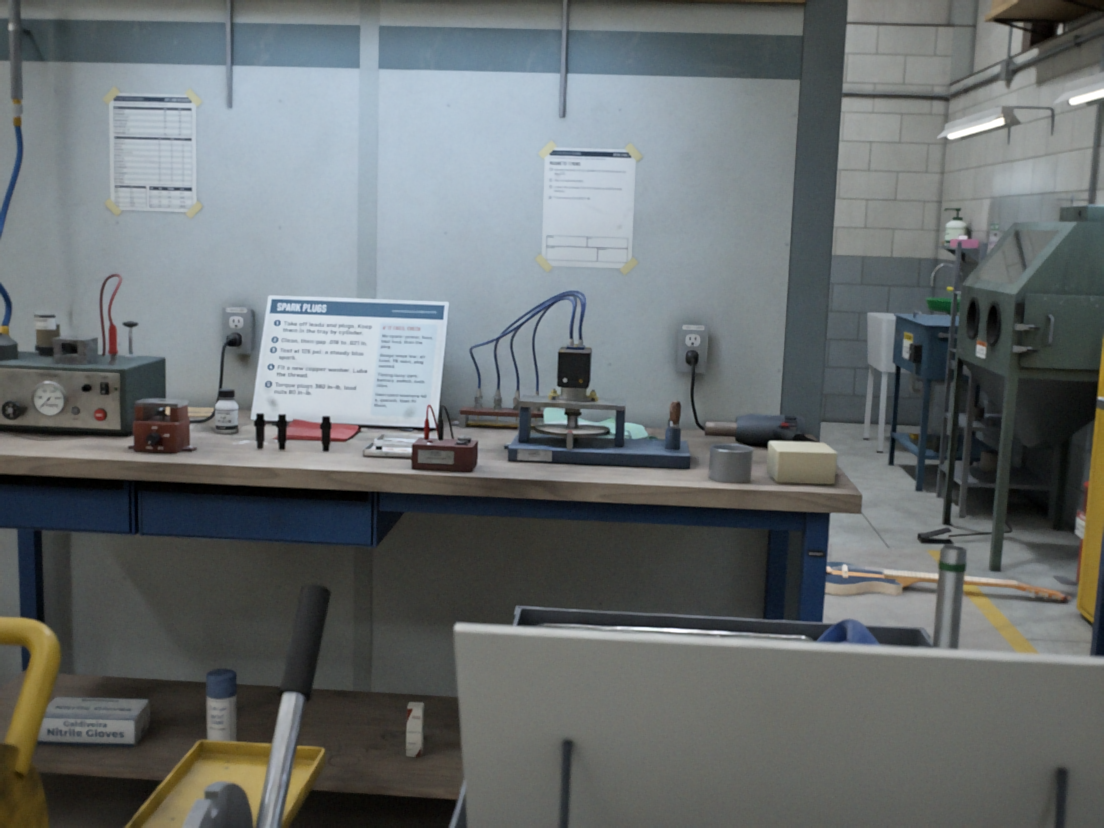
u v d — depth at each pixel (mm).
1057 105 6634
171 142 3077
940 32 8940
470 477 2432
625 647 741
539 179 3029
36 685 1123
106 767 2677
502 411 2991
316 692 3142
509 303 3079
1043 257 5173
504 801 836
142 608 3263
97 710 2812
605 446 2634
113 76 3064
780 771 796
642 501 2415
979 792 794
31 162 3110
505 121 3015
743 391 3070
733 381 3068
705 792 814
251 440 2738
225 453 2581
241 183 3081
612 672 754
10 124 3100
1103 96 5305
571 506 2478
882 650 729
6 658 3311
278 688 3160
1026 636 4481
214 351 3148
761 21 2939
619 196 3021
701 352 3018
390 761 2757
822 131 2967
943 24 8927
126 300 3145
